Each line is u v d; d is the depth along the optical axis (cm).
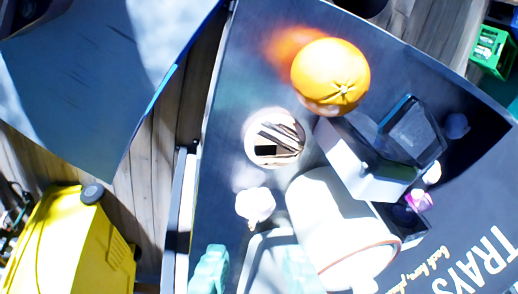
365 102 29.1
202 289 12.7
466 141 38.4
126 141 28.6
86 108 24.5
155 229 167.5
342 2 84.7
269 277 50.9
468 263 31.7
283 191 34.8
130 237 167.9
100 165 29.5
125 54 22.6
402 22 116.8
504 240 26.1
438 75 29.3
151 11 20.9
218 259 16.2
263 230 39.4
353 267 21.1
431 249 41.3
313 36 23.0
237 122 26.8
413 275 43.5
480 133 35.3
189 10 22.0
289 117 26.8
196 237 37.0
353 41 24.1
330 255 21.4
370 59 25.8
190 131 128.3
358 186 19.8
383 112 30.7
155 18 21.5
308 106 21.4
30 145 102.3
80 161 28.2
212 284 13.5
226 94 24.6
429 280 39.0
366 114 30.2
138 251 167.1
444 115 34.3
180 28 22.9
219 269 15.0
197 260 41.3
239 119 26.6
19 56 17.4
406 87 29.2
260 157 28.3
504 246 25.7
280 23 21.6
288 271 15.8
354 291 21.5
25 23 13.1
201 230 36.2
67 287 69.4
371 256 21.2
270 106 26.6
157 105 115.1
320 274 21.5
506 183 28.4
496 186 30.4
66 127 24.8
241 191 33.0
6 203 117.2
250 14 20.5
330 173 31.4
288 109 27.3
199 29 88.2
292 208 31.1
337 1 88.7
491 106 25.5
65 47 19.6
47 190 115.3
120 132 27.7
